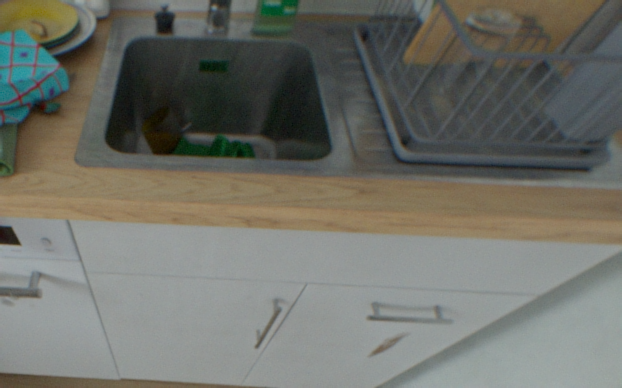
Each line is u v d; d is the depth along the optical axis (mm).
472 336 872
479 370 838
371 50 610
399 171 465
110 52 611
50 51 583
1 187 462
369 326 739
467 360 877
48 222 529
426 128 473
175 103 736
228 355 928
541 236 455
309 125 588
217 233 521
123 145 641
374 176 463
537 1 455
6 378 1325
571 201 443
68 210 471
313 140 566
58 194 455
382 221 450
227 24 635
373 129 514
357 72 584
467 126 511
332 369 966
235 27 648
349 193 452
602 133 444
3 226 543
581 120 440
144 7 689
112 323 807
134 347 923
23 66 559
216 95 717
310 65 607
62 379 1322
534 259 525
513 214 433
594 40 685
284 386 1121
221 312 729
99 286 672
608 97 413
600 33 675
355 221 454
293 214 450
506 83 561
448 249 518
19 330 893
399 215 440
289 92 686
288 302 677
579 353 631
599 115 427
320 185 459
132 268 613
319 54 604
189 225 510
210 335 829
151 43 648
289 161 478
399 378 1139
